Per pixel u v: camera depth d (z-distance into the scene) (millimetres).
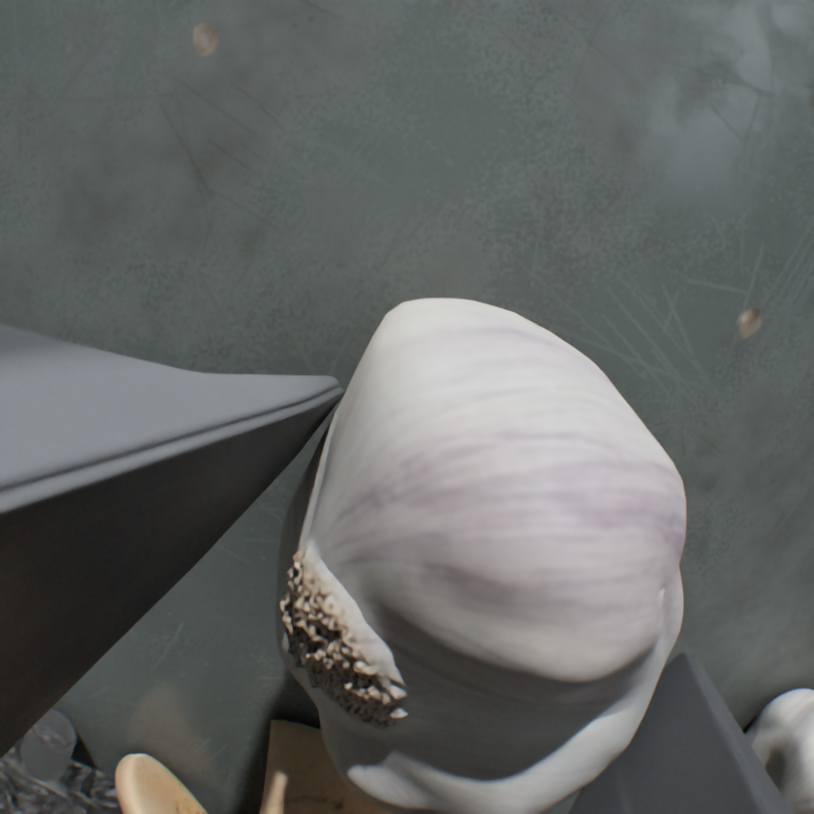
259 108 78
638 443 52
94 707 107
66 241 79
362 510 51
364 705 55
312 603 54
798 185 92
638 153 87
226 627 103
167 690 107
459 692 51
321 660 54
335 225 85
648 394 99
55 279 80
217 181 80
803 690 130
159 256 82
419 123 82
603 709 55
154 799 101
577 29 80
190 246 82
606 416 52
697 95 85
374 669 52
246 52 75
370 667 52
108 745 112
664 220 91
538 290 91
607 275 92
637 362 97
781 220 94
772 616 124
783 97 87
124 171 78
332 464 57
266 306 87
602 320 94
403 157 83
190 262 83
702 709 59
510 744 54
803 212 94
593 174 87
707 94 86
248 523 97
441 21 78
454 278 89
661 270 93
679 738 58
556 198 88
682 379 100
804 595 124
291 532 73
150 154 78
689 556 112
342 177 83
